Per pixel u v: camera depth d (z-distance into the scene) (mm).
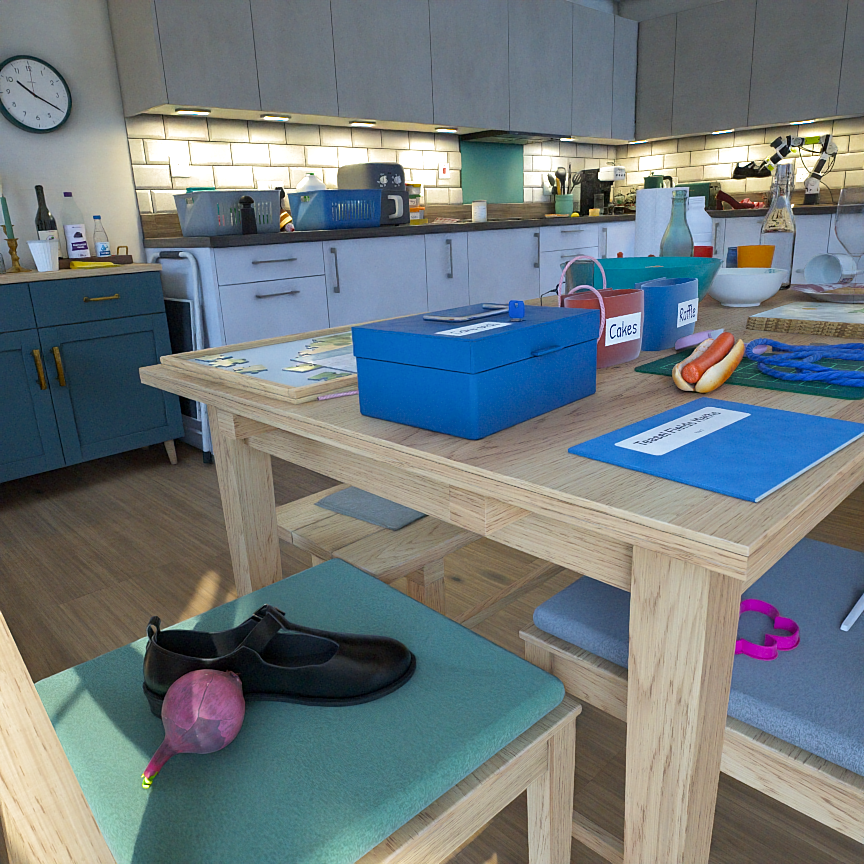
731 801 1123
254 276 2739
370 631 799
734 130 4603
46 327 2426
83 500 2544
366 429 631
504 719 651
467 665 730
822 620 777
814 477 472
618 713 772
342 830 537
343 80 3100
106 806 571
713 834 1065
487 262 3661
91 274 2485
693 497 449
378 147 3768
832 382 697
